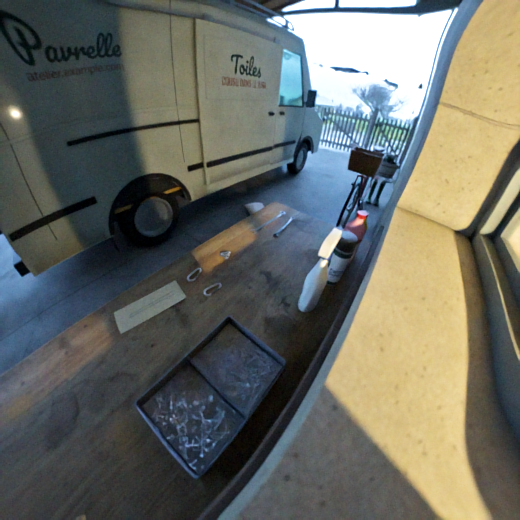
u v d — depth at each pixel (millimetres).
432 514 130
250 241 869
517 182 367
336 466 171
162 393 398
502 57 317
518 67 312
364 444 186
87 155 1225
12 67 679
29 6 656
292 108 2900
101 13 818
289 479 163
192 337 524
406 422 199
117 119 1273
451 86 406
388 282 391
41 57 732
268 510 137
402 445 178
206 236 2300
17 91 723
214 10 1328
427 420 196
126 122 1333
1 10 626
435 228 585
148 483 268
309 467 172
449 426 183
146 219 1918
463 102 406
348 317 404
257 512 136
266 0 4742
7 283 1513
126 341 496
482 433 171
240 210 2815
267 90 2258
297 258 798
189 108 1677
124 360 457
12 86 702
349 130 5823
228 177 2502
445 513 131
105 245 2081
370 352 277
